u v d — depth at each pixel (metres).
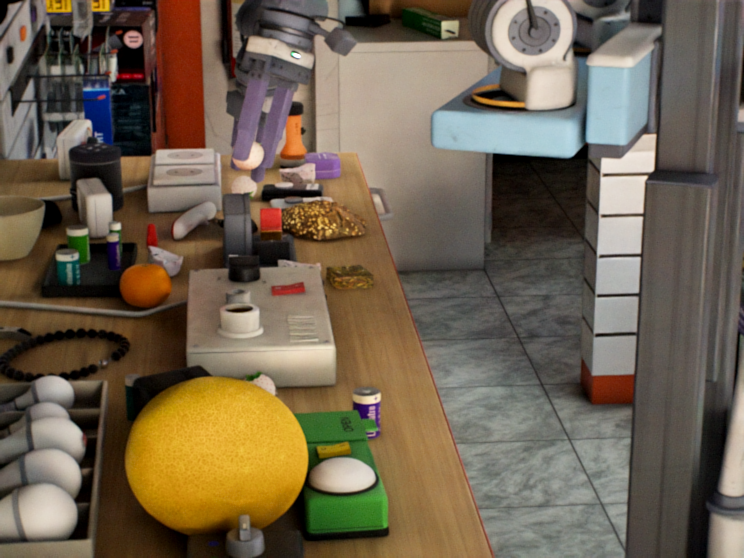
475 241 5.022
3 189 2.596
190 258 2.267
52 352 1.935
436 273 5.014
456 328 4.567
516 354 4.382
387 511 1.496
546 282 4.933
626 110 2.016
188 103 5.028
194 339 1.835
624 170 3.869
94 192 2.338
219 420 1.431
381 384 1.842
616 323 3.994
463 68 4.844
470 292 4.849
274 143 2.036
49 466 1.514
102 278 2.175
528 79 2.056
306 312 1.917
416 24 4.972
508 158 6.274
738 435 2.124
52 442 1.580
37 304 2.069
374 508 1.490
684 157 2.149
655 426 2.217
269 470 1.436
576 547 3.370
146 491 1.445
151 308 2.078
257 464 1.430
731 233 2.413
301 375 1.826
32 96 3.251
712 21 2.084
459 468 1.637
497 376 4.237
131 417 1.743
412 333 1.993
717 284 2.399
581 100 2.126
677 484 2.234
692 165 2.150
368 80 4.833
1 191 2.585
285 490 1.454
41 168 2.715
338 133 4.874
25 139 3.110
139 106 3.719
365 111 4.863
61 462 1.521
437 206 4.976
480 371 4.269
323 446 1.573
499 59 2.056
